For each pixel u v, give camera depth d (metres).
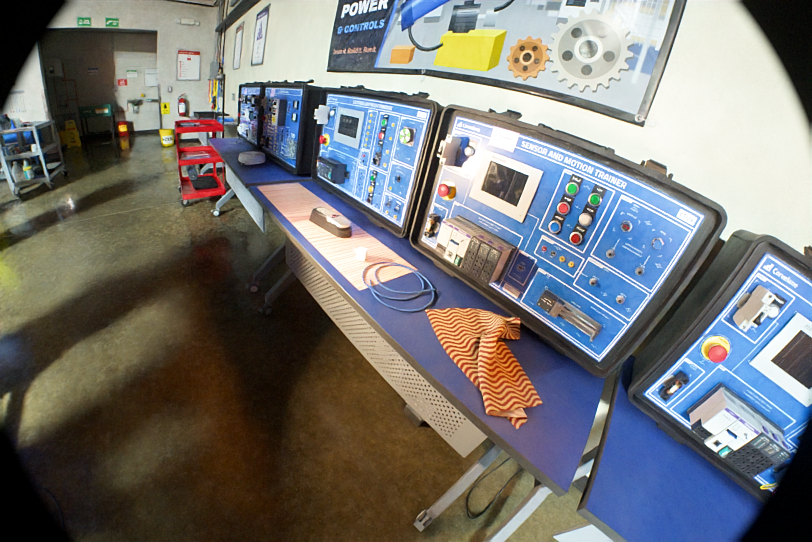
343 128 1.074
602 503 0.315
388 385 1.295
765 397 0.289
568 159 0.528
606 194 0.489
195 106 4.494
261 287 1.667
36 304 0.923
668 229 0.411
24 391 0.594
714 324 0.367
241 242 2.044
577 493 0.916
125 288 1.291
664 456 0.393
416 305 0.685
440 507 0.734
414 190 0.862
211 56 4.125
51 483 0.437
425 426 1.141
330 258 0.777
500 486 0.936
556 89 0.705
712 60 0.376
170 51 3.526
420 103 0.776
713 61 0.375
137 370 0.937
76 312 1.016
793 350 0.248
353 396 1.197
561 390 0.530
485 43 0.807
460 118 0.693
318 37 1.510
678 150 0.516
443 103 1.025
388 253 0.877
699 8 0.344
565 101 0.700
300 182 1.312
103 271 1.330
